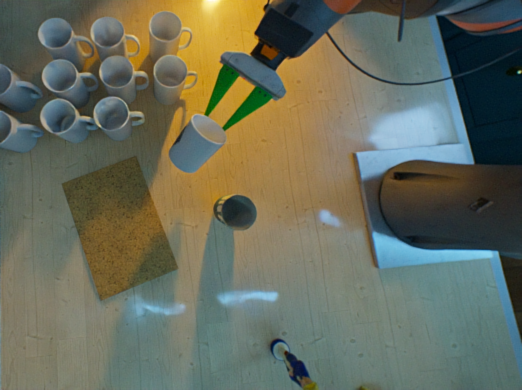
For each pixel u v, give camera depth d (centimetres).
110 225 49.4
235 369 46.8
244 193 51.4
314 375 47.0
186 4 56.9
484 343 48.5
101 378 46.1
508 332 48.9
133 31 55.7
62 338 46.8
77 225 49.3
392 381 47.2
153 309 47.9
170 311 47.9
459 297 49.6
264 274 49.3
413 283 49.7
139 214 49.9
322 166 52.5
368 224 50.6
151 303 48.0
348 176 52.4
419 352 48.0
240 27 56.5
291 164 52.4
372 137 53.7
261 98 35.2
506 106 73.6
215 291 48.6
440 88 55.6
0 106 52.6
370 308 48.9
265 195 51.4
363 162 51.7
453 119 54.7
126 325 47.4
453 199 40.1
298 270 49.5
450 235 41.5
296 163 52.5
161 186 51.1
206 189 51.3
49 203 50.1
